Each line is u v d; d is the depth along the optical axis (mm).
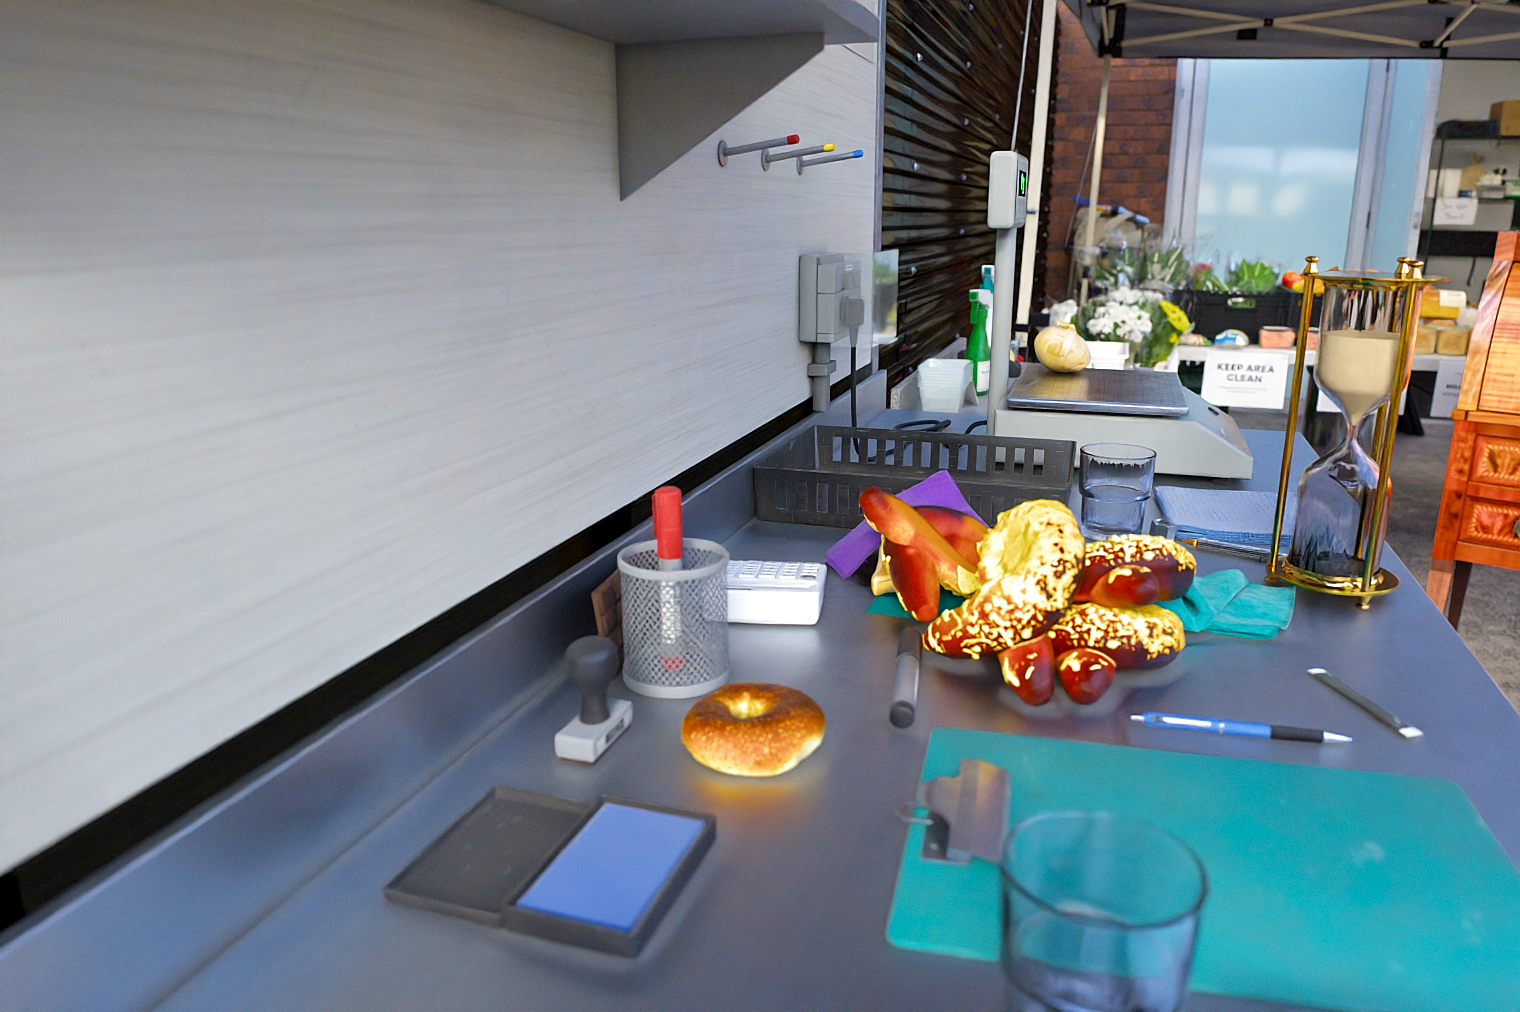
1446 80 8839
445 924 520
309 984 477
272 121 509
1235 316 4144
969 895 536
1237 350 4015
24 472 404
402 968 488
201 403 484
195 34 461
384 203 594
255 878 519
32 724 416
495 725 725
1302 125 6266
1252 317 4125
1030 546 769
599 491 882
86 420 428
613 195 860
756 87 813
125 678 456
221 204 485
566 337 807
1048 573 742
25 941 402
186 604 485
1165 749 688
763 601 891
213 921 494
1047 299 6899
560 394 805
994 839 569
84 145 416
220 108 479
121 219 435
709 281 1077
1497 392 2395
